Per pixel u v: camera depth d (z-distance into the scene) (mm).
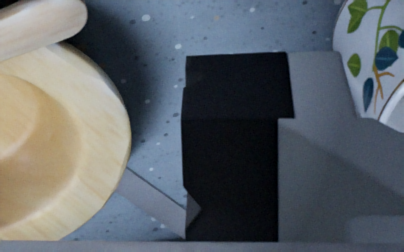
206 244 54
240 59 97
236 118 86
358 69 348
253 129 86
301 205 84
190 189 89
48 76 331
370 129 81
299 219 85
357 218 68
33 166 379
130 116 391
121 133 353
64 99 339
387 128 81
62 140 365
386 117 329
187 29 366
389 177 73
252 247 54
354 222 67
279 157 86
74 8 305
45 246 55
